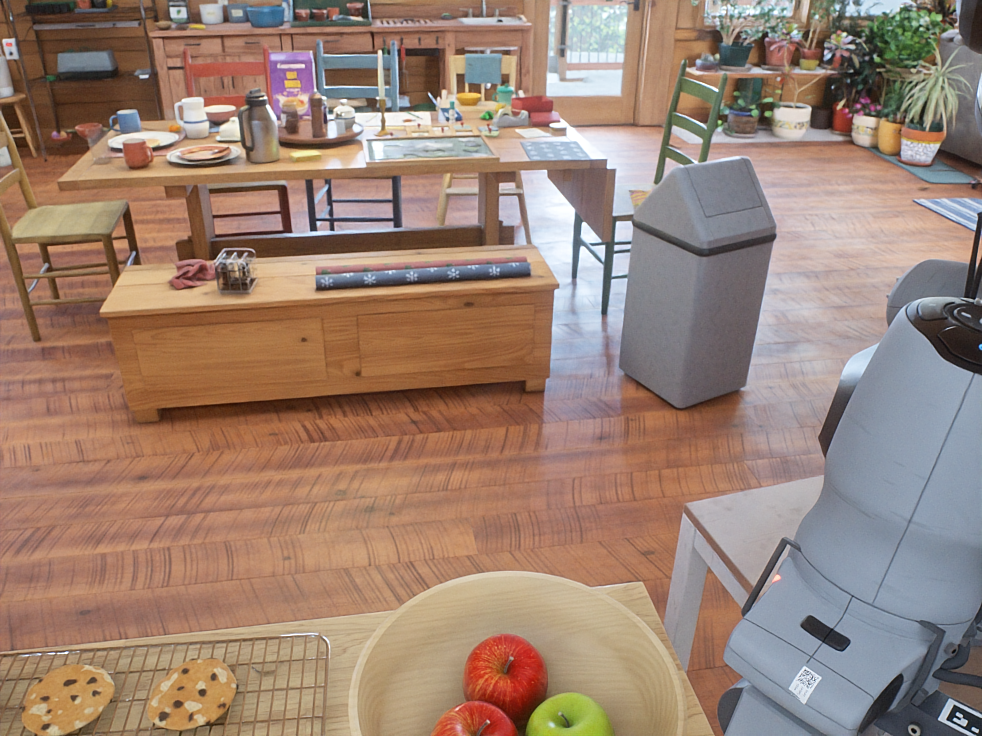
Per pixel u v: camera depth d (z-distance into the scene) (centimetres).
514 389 302.7
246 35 563.8
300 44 572.6
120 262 366.1
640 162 592.3
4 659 76.2
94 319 353.5
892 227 470.6
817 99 716.7
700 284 264.9
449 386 304.3
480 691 66.3
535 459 263.4
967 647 36.3
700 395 290.6
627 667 70.6
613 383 307.1
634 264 290.5
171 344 266.4
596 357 325.3
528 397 297.7
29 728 66.8
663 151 372.0
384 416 285.6
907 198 522.3
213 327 265.9
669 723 62.9
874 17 675.8
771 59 666.2
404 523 234.9
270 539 228.2
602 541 228.6
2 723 70.0
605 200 313.5
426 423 281.8
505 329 284.3
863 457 35.3
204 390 277.1
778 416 287.2
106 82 615.5
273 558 221.4
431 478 254.0
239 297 263.9
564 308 366.3
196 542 226.8
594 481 253.2
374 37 578.7
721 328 279.9
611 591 85.2
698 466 260.5
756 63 692.2
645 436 275.5
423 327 278.7
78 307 364.5
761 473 257.2
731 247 263.2
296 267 287.0
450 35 586.0
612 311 363.9
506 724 62.4
